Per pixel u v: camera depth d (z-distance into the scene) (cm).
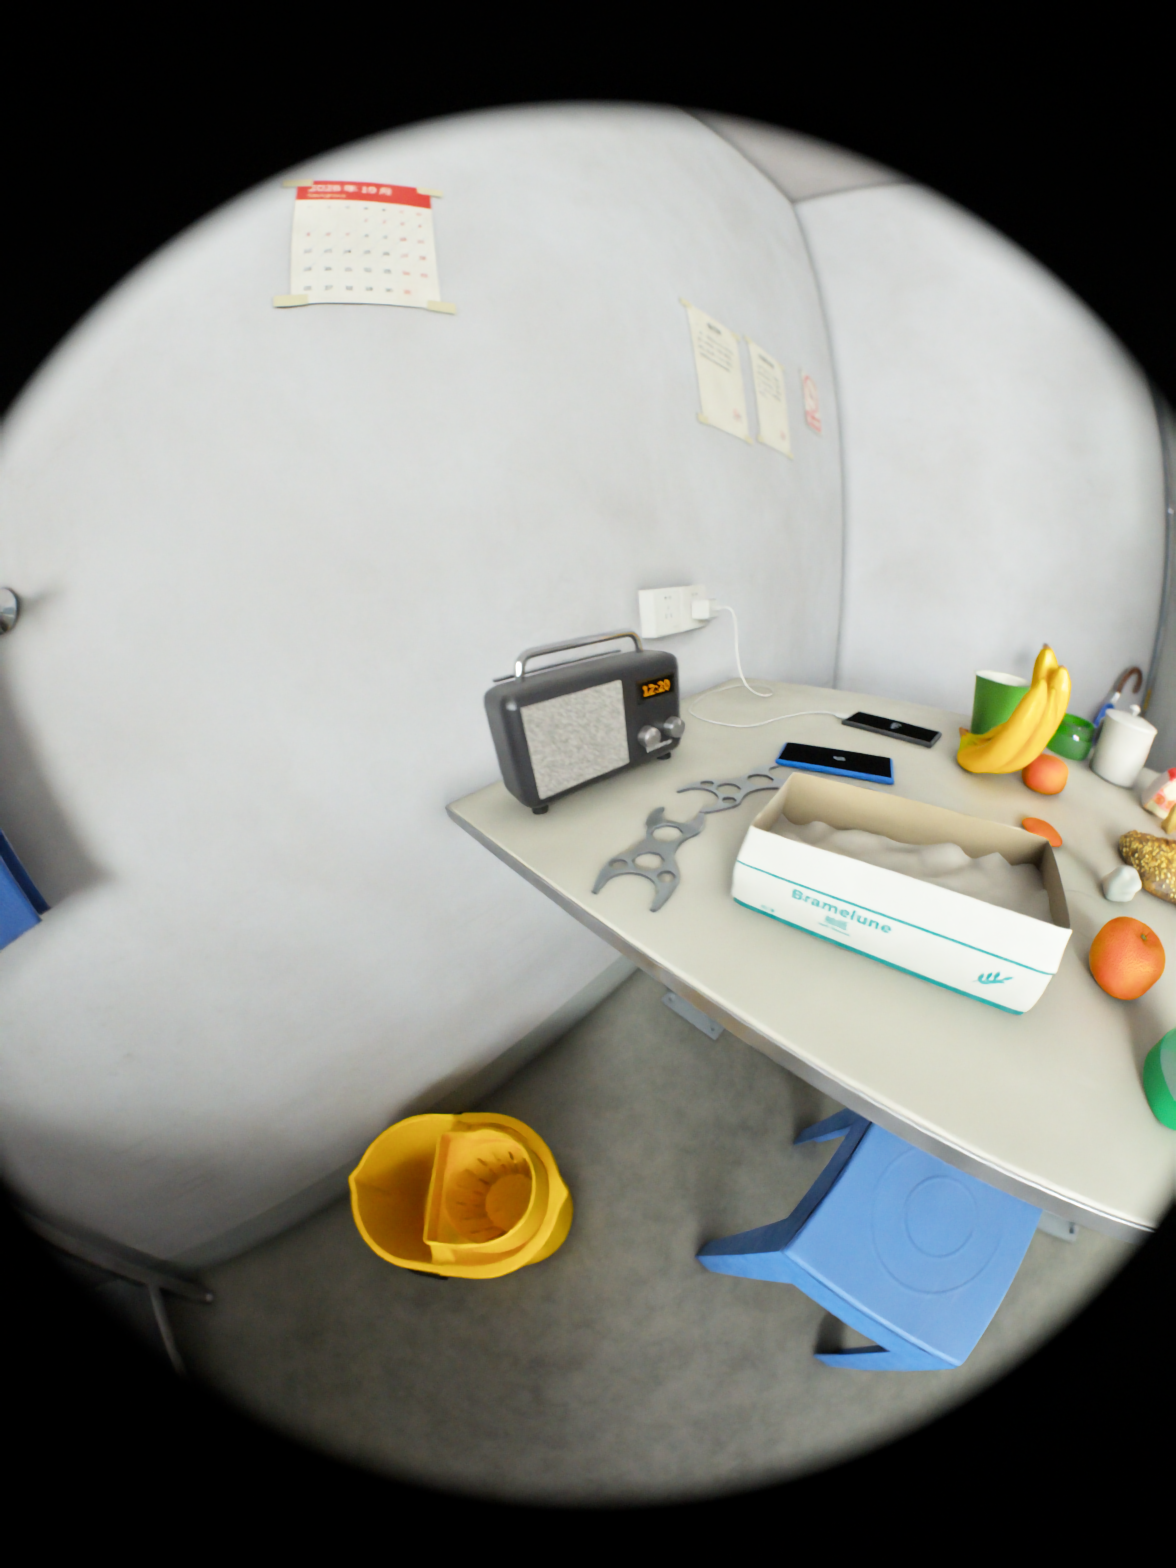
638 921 30.2
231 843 35.9
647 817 42.5
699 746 58.7
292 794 39.6
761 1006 22.3
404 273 22.7
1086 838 26.6
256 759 35.8
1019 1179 9.1
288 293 17.0
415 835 52.0
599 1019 96.4
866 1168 28.9
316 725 39.4
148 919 30.2
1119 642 66.3
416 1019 60.8
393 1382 25.1
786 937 26.6
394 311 25.3
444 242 22.3
